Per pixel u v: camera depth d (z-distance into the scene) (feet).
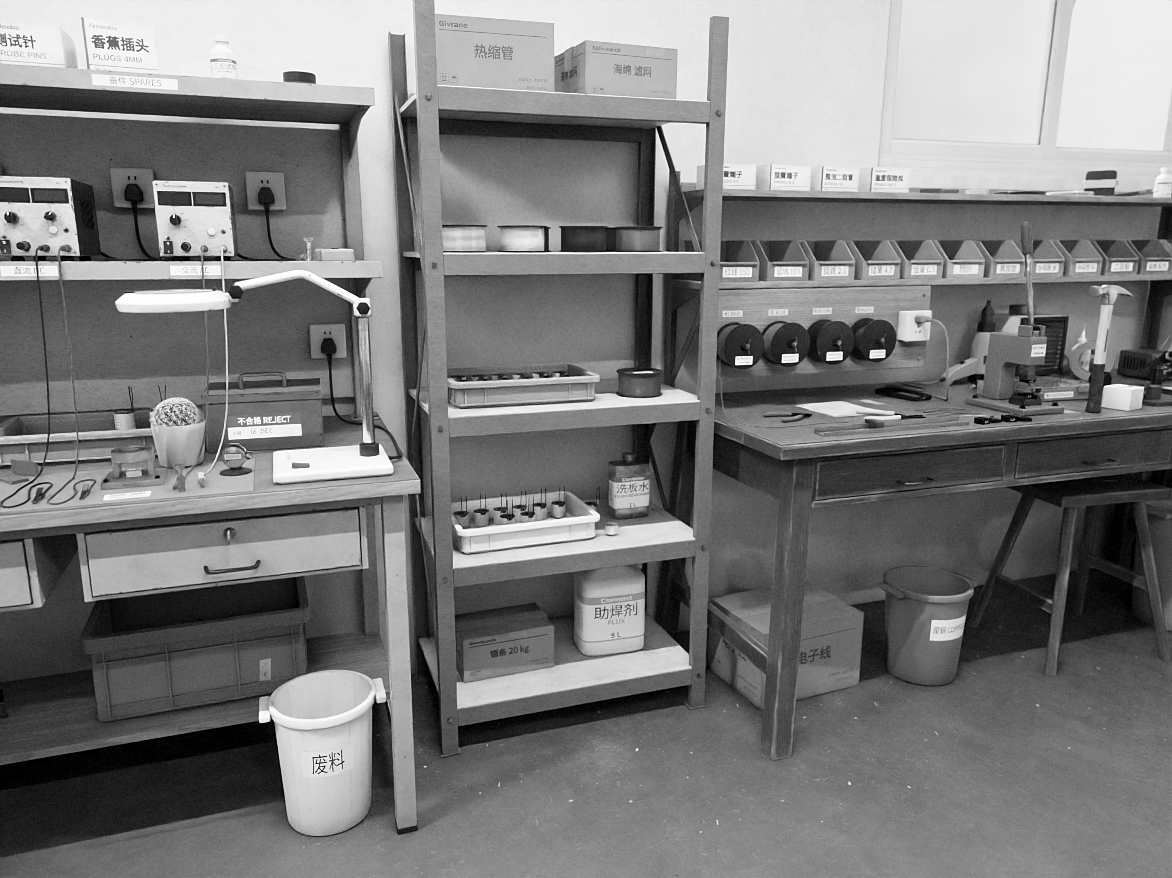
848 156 8.637
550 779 6.613
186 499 5.010
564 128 7.510
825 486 6.664
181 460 5.611
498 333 7.828
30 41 5.179
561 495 7.864
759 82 8.165
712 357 6.971
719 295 7.498
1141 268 9.132
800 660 7.678
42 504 4.870
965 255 8.662
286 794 6.010
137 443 5.872
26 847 5.906
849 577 9.729
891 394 8.314
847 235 8.818
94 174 6.440
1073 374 9.586
